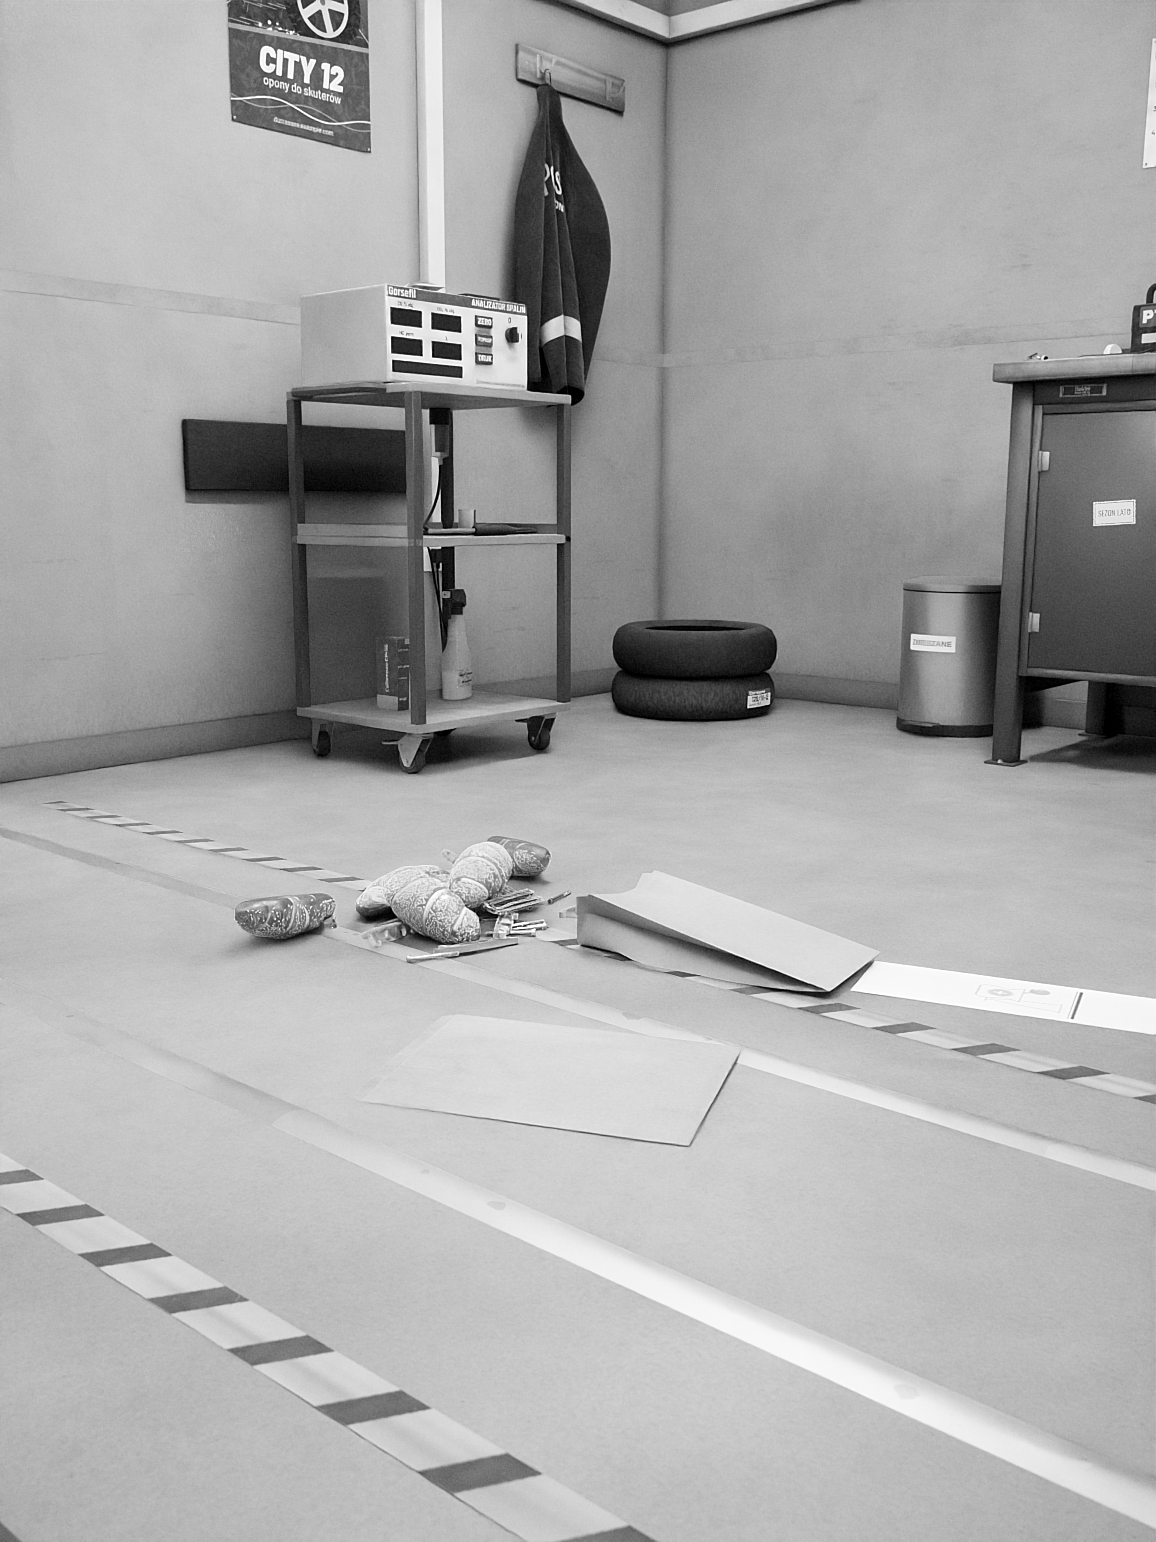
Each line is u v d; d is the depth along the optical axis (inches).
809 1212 48.34
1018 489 126.79
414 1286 43.70
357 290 121.84
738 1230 47.13
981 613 144.43
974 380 154.57
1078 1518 33.80
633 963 74.29
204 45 127.40
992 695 146.63
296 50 134.53
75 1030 64.41
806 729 151.58
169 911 83.56
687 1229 47.18
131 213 124.09
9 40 114.38
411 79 145.35
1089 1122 55.45
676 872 92.75
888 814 110.26
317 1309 42.44
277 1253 45.59
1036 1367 39.70
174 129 126.20
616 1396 38.35
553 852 97.95
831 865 94.67
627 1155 52.51
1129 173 141.30
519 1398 38.25
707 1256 45.49
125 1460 35.73
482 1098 57.19
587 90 163.80
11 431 118.41
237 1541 32.96
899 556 163.20
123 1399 38.15
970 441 155.80
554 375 158.03
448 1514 33.86
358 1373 39.27
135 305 125.43
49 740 124.31
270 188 134.36
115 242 123.30
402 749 125.63
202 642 134.80
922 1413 37.52
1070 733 149.50
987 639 145.13
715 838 102.19
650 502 182.55
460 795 116.88
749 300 171.54
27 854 96.92
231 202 131.40
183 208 127.80
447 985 70.92
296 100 135.20
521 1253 45.64
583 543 173.81
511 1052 61.73
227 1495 34.48
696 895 78.67
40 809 111.06
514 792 118.16
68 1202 48.79
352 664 148.85
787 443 170.78
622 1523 33.53
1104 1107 56.83
